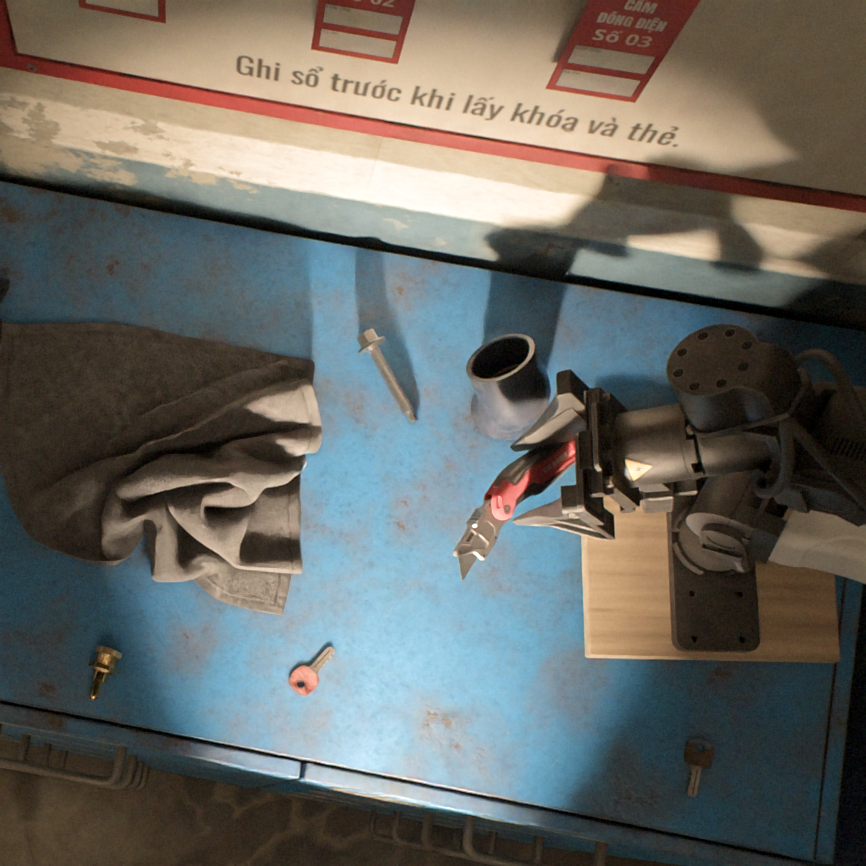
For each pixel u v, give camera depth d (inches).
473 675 43.34
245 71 36.45
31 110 41.98
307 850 77.81
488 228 43.77
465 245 45.26
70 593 43.83
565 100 35.01
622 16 30.37
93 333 45.25
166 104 39.98
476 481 44.51
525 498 40.37
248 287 45.75
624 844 43.37
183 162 43.30
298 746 42.92
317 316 45.56
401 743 42.94
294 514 43.77
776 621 43.14
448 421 44.89
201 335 45.44
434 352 45.33
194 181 44.44
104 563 43.46
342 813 78.19
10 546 44.12
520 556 44.05
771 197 37.71
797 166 36.17
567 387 36.55
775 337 45.39
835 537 37.15
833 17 30.25
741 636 42.66
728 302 45.95
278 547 43.54
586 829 43.15
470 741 42.95
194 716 43.10
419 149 39.72
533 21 32.10
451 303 45.64
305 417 43.98
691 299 46.21
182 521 43.16
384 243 46.25
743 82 33.02
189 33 35.23
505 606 43.75
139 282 45.79
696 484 39.81
